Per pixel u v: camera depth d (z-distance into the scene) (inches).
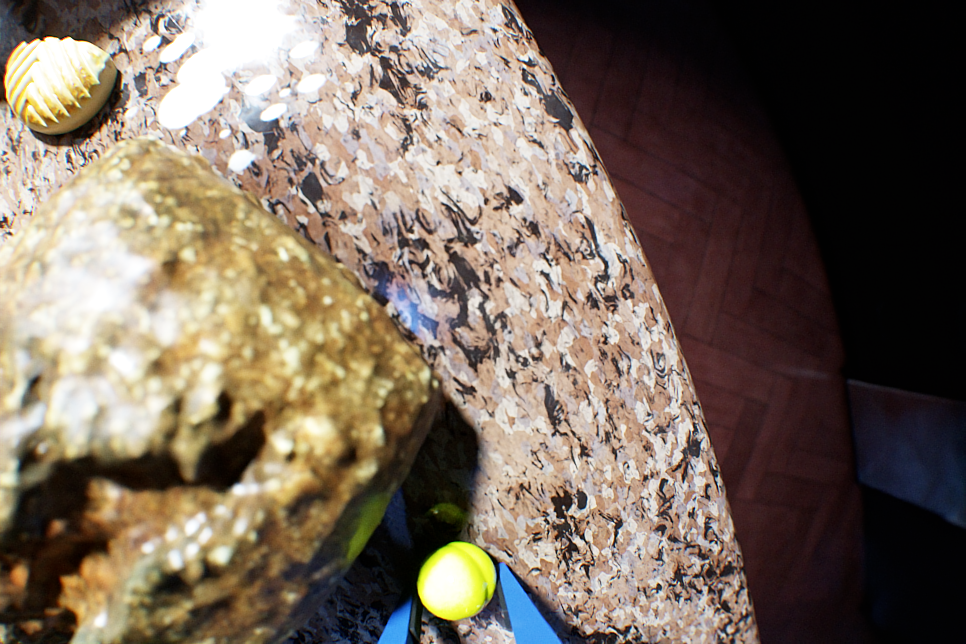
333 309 3.71
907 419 42.07
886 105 29.85
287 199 5.32
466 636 6.28
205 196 3.47
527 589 6.40
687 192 45.94
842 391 53.89
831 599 59.52
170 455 2.40
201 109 4.92
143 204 2.88
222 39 4.90
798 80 38.26
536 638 4.06
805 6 31.84
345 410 3.46
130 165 3.06
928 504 41.01
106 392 2.24
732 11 41.21
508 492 6.19
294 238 4.01
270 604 3.03
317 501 3.20
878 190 35.54
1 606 1.98
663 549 6.83
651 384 6.48
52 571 2.25
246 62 5.02
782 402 51.18
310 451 3.17
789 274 49.82
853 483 56.77
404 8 5.35
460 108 5.64
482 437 6.05
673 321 46.69
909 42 24.35
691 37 44.85
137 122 4.78
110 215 2.70
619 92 43.58
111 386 2.27
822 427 53.50
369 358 3.75
